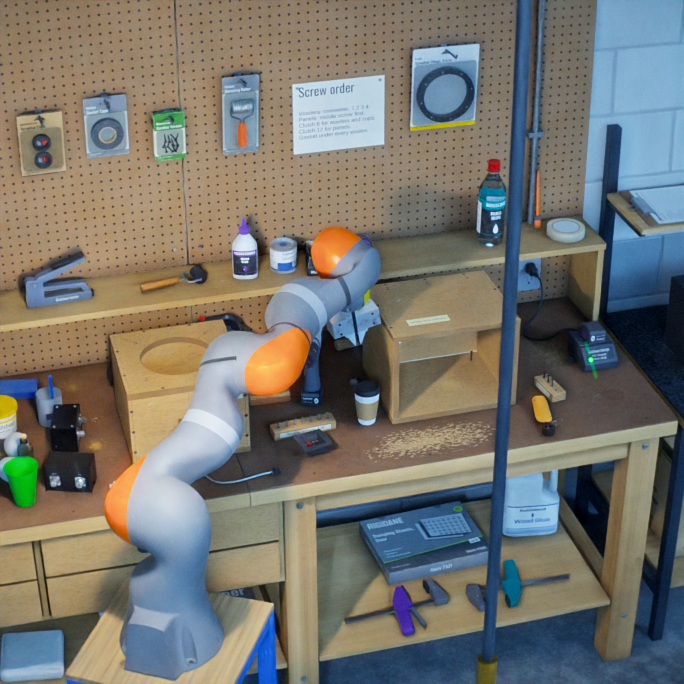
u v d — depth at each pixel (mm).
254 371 3548
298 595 4120
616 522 4337
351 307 3884
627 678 4506
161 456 3458
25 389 4236
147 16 3925
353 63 4139
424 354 4357
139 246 4239
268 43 4048
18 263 4168
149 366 4144
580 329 4529
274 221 4311
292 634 4183
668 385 4378
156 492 3383
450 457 3984
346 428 4100
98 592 3921
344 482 3930
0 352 4285
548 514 4669
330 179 4292
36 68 3914
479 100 4292
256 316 4445
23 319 4056
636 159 4547
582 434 4067
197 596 3511
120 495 3417
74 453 3873
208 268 4287
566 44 4275
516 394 4234
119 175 4121
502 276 4597
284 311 3657
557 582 4518
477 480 4100
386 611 4395
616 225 4643
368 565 4596
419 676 4531
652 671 4529
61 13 3860
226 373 3579
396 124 4262
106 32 3917
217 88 4073
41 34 3873
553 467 4148
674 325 4496
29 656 4194
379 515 4948
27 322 4046
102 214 4163
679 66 4430
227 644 3616
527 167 4437
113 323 4334
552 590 4488
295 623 4166
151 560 3510
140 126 4068
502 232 4382
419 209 4413
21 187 4063
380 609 4426
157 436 3917
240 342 3586
